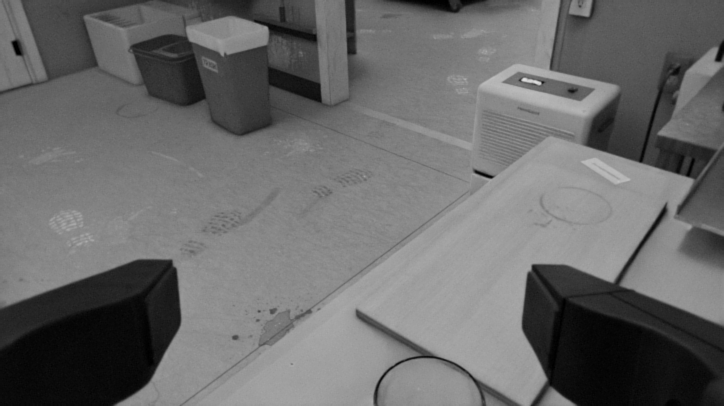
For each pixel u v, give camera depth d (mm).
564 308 111
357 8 4462
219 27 2573
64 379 101
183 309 1610
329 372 534
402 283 621
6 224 2006
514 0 4535
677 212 648
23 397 93
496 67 3224
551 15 1844
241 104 2486
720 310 588
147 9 3406
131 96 3014
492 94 1610
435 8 4391
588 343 107
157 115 2788
